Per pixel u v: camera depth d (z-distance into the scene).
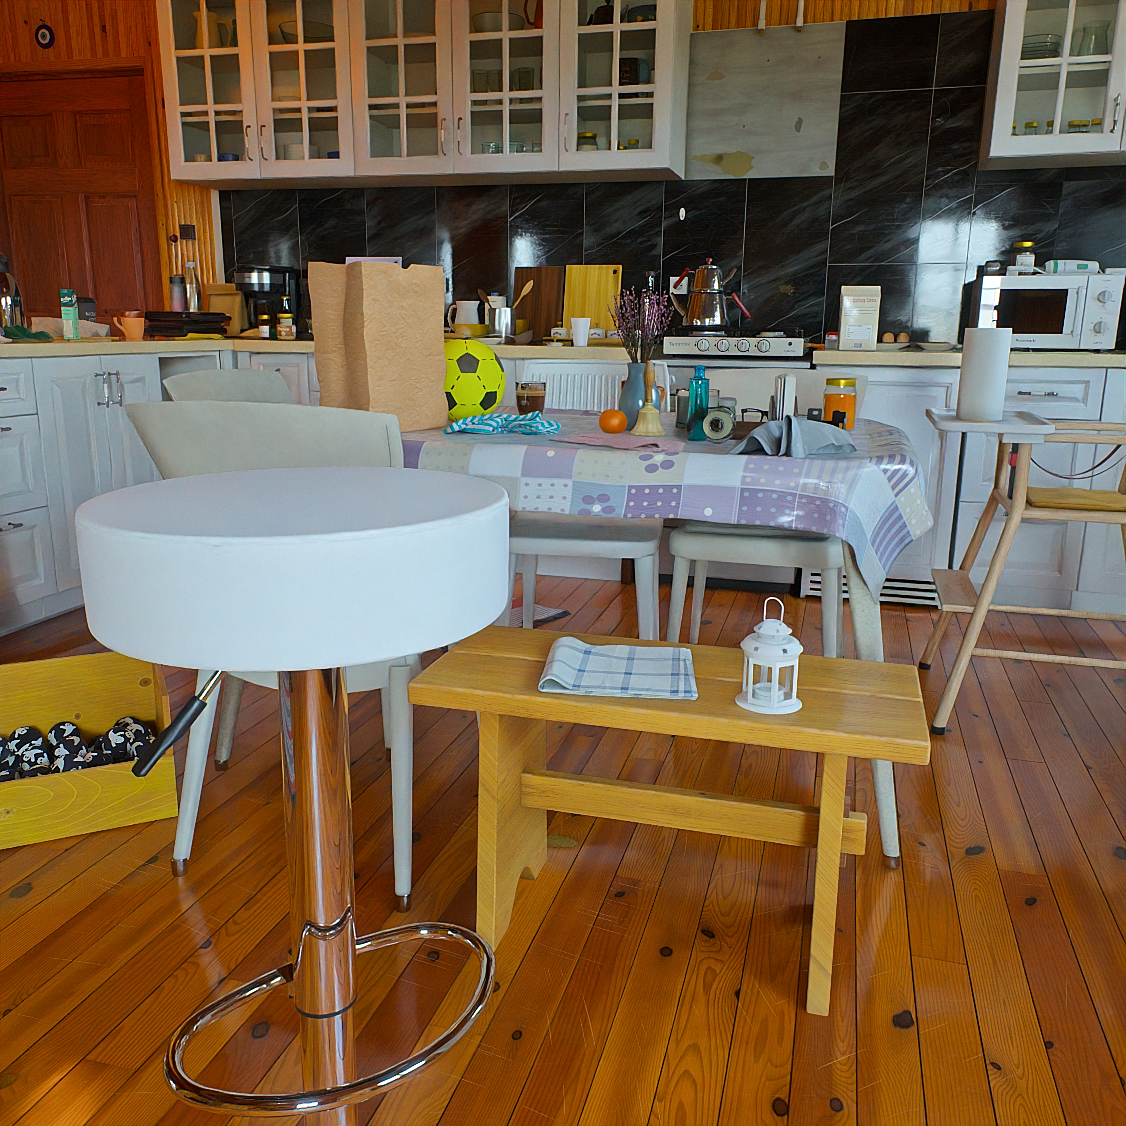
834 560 2.461
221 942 1.651
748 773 2.285
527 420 2.285
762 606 3.634
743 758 2.363
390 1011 1.491
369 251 4.513
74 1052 1.409
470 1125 1.285
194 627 0.694
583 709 1.474
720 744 2.440
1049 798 2.189
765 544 2.498
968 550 2.835
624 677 1.562
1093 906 1.788
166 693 2.018
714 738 1.430
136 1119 1.293
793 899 1.790
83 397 3.373
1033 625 3.446
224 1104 0.801
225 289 4.596
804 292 4.058
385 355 2.135
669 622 2.623
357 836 1.988
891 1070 1.389
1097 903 1.797
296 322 4.609
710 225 4.098
